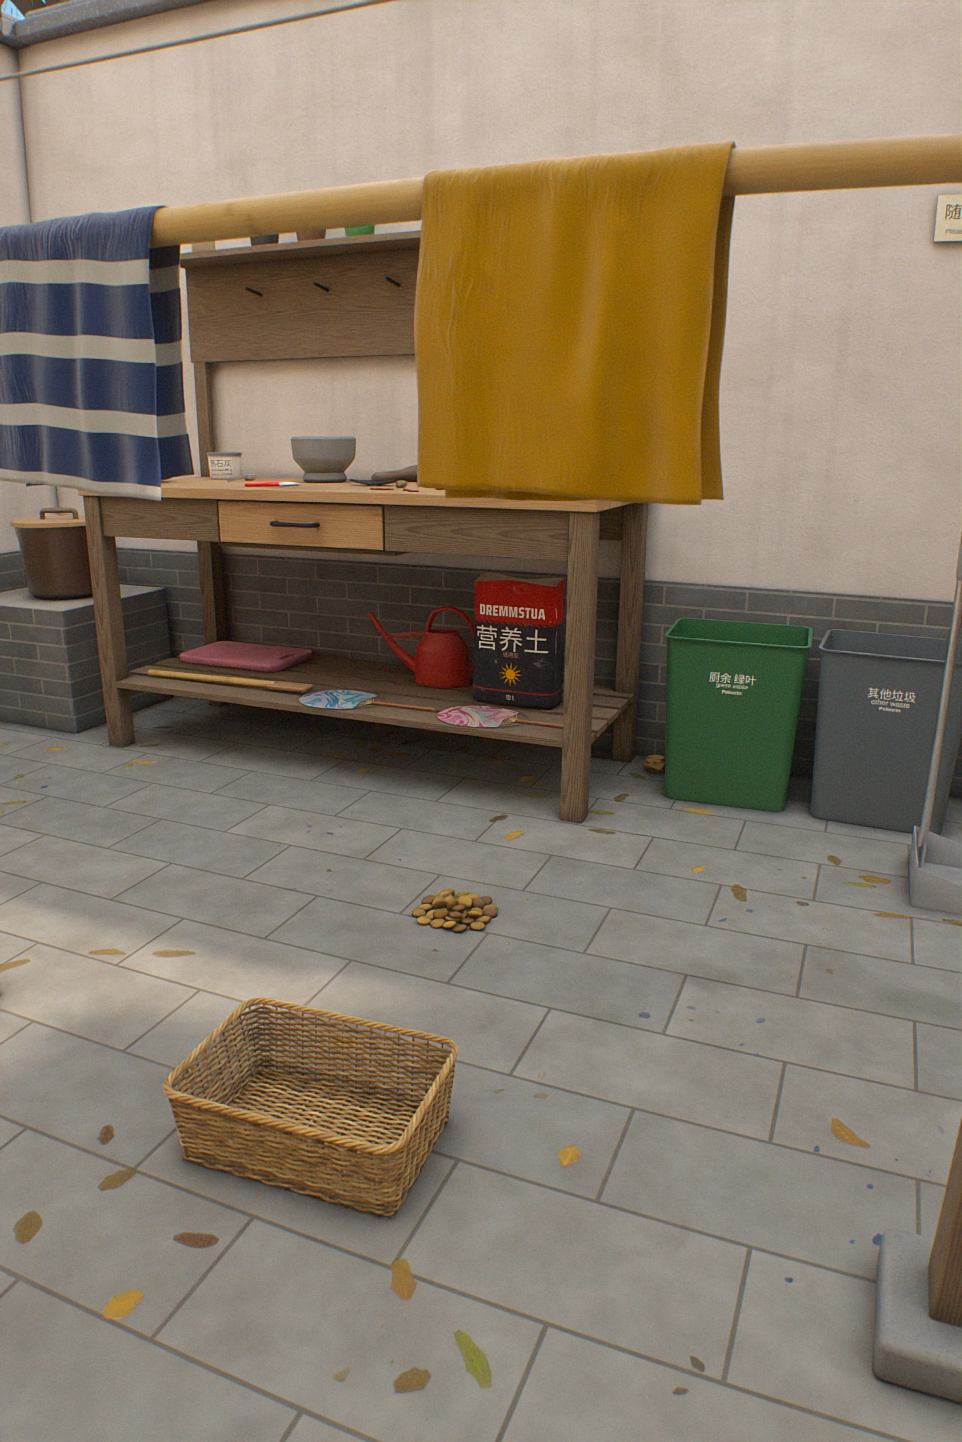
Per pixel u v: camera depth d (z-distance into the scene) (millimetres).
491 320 974
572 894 2065
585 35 2469
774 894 2066
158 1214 1196
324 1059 1437
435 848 2290
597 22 2449
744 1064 1502
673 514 2727
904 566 2524
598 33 2456
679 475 933
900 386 2412
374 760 2900
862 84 2258
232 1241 1157
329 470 2835
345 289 2886
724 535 2687
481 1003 1666
